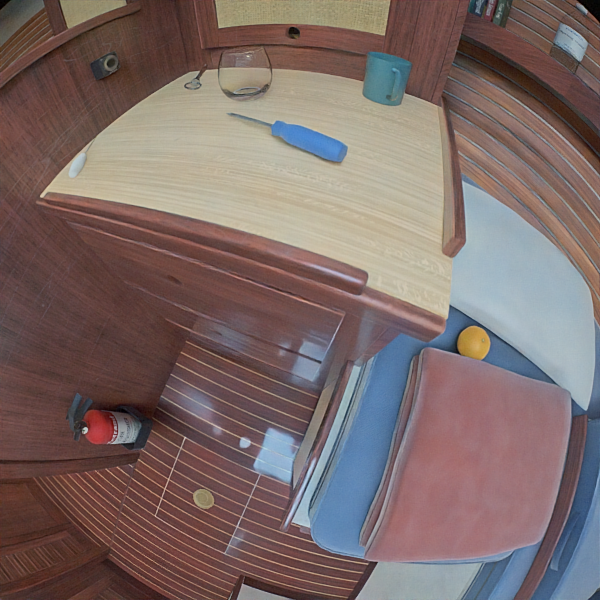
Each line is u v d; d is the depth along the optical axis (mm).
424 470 252
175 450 944
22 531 389
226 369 1079
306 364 542
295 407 1024
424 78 334
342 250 223
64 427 494
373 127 310
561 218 453
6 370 299
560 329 306
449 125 285
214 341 772
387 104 344
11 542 274
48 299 395
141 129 330
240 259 222
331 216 237
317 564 757
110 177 278
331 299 223
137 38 262
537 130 376
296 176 259
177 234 220
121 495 838
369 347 373
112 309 621
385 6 210
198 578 703
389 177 263
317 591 694
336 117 318
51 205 271
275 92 360
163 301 557
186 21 306
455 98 502
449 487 239
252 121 287
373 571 679
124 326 692
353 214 239
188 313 556
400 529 224
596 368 361
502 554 235
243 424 996
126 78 322
